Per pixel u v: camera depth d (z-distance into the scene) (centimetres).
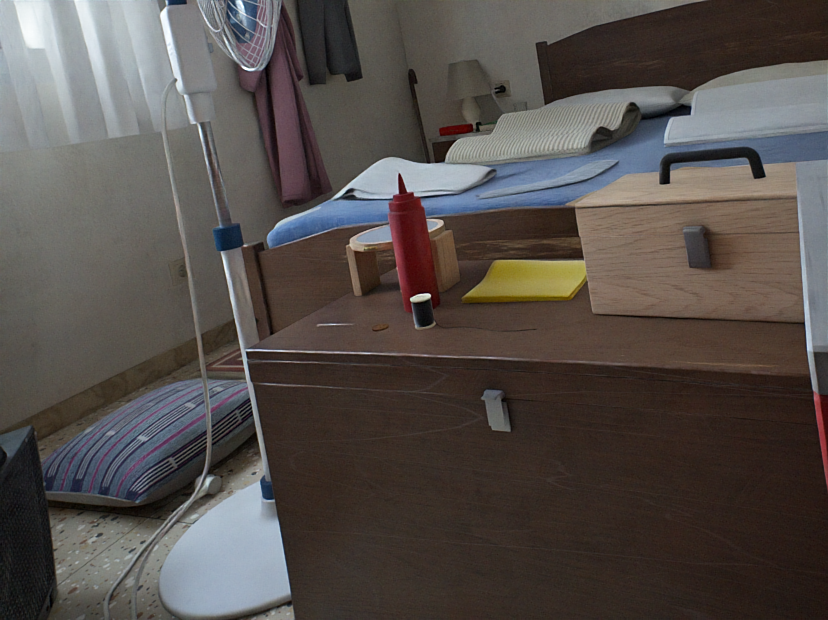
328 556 100.6
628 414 76.4
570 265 110.9
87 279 210.3
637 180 99.7
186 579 122.0
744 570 73.7
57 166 205.8
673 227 84.1
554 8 324.0
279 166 274.6
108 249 216.4
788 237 78.0
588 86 318.4
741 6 284.8
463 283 115.5
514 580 86.9
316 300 156.4
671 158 92.2
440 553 91.4
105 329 213.7
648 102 263.9
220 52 259.7
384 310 108.1
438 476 89.5
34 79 182.8
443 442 88.3
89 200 212.7
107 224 216.8
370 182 176.1
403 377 89.4
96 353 210.9
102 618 121.6
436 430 88.4
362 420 93.6
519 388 82.0
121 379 215.5
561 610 84.6
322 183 271.9
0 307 191.1
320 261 154.0
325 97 306.7
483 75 332.6
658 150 178.5
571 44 318.5
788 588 72.0
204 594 117.7
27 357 195.6
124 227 221.3
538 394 81.0
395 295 115.2
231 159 259.2
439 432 88.3
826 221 35.7
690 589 76.7
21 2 209.4
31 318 196.9
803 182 45.6
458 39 348.9
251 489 145.6
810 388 67.6
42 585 123.5
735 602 74.7
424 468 90.3
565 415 79.9
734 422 71.4
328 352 94.4
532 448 82.6
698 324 83.2
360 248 111.5
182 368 231.5
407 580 94.7
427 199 158.0
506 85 340.6
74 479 151.5
